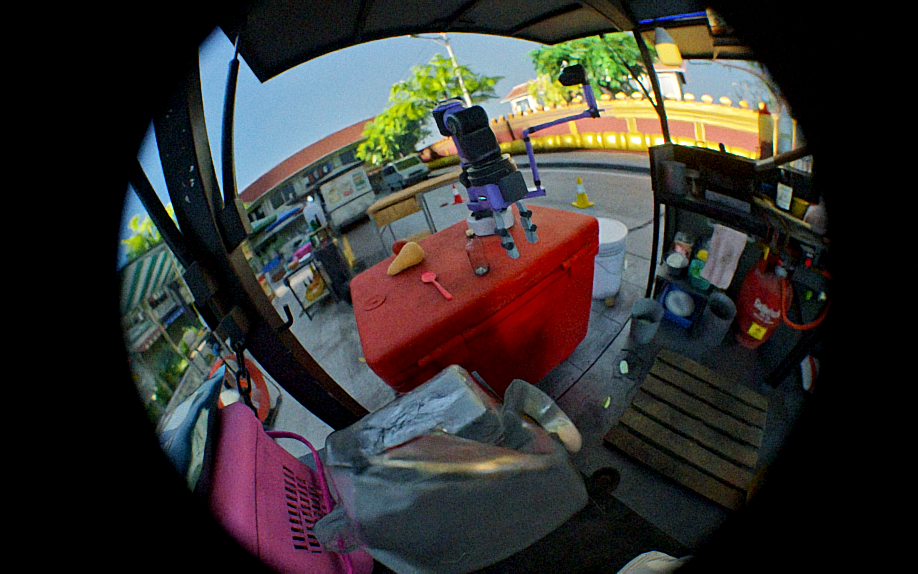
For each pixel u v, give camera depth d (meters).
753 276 0.382
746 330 0.406
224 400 0.751
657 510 0.208
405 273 0.654
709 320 0.562
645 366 0.687
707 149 0.492
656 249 0.692
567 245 0.560
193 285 0.087
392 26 0.425
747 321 0.403
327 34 0.299
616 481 0.359
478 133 0.272
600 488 0.133
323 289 2.800
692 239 0.803
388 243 4.253
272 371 0.187
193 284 0.087
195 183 0.079
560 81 0.437
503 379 0.634
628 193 3.218
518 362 0.641
